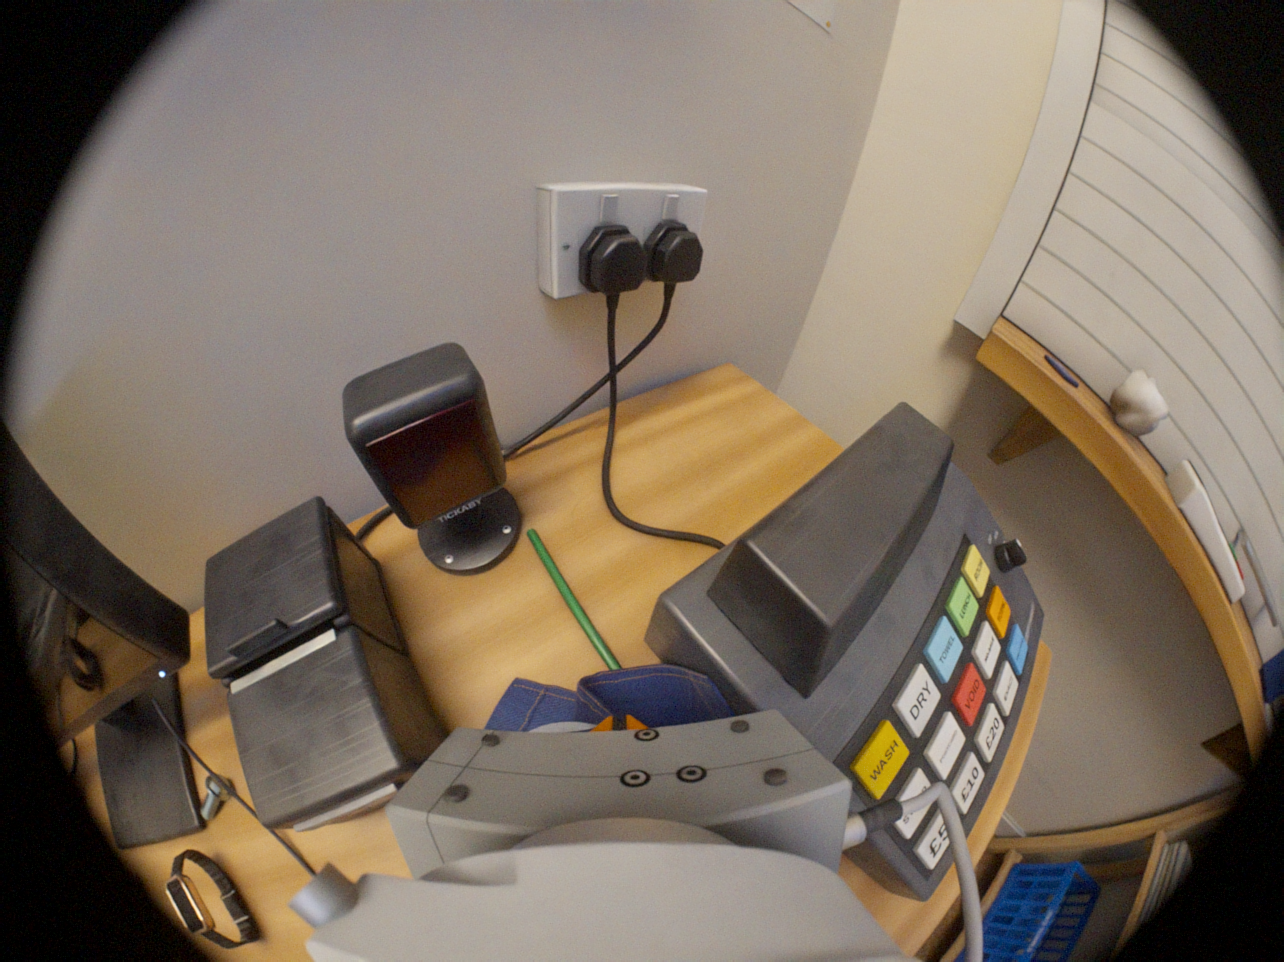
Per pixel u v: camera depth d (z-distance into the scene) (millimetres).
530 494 316
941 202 331
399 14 68
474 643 224
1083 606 328
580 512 311
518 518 285
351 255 160
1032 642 207
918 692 153
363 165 127
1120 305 176
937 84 230
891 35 217
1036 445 292
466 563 252
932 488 180
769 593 136
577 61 152
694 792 69
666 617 181
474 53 115
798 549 135
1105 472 184
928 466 182
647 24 147
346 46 65
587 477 338
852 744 135
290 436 195
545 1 105
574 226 223
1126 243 138
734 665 156
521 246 238
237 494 176
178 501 131
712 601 178
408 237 179
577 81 164
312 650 125
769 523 142
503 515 284
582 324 328
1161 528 134
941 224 348
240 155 67
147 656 56
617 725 149
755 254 408
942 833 110
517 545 282
